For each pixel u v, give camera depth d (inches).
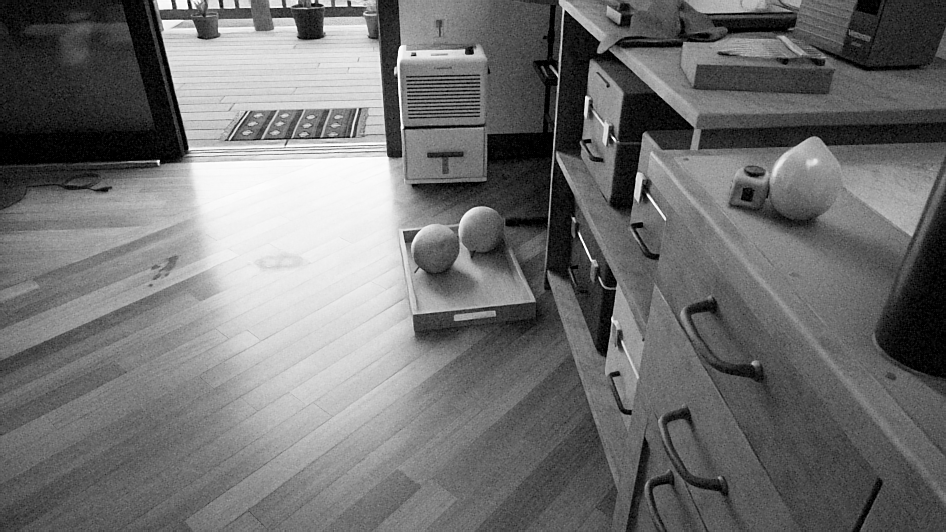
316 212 95.11
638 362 49.61
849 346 18.06
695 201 26.32
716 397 27.54
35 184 104.07
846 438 18.91
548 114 107.62
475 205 96.92
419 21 102.57
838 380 17.30
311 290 77.37
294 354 67.10
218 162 111.70
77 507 50.99
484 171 100.58
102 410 60.20
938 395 16.36
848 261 21.99
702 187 27.21
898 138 32.65
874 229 23.94
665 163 29.72
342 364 65.71
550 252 74.41
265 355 66.98
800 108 31.55
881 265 21.76
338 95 144.98
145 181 104.92
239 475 53.65
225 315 73.06
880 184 27.05
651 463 37.21
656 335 34.63
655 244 44.86
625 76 55.07
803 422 21.09
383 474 53.69
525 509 50.69
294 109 136.69
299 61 171.23
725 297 26.33
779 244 23.00
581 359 61.71
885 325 17.52
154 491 52.29
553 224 72.51
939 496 13.98
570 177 61.71
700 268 28.65
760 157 29.99
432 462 54.76
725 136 31.92
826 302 19.90
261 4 200.21
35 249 86.05
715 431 27.78
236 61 171.48
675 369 32.10
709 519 28.75
